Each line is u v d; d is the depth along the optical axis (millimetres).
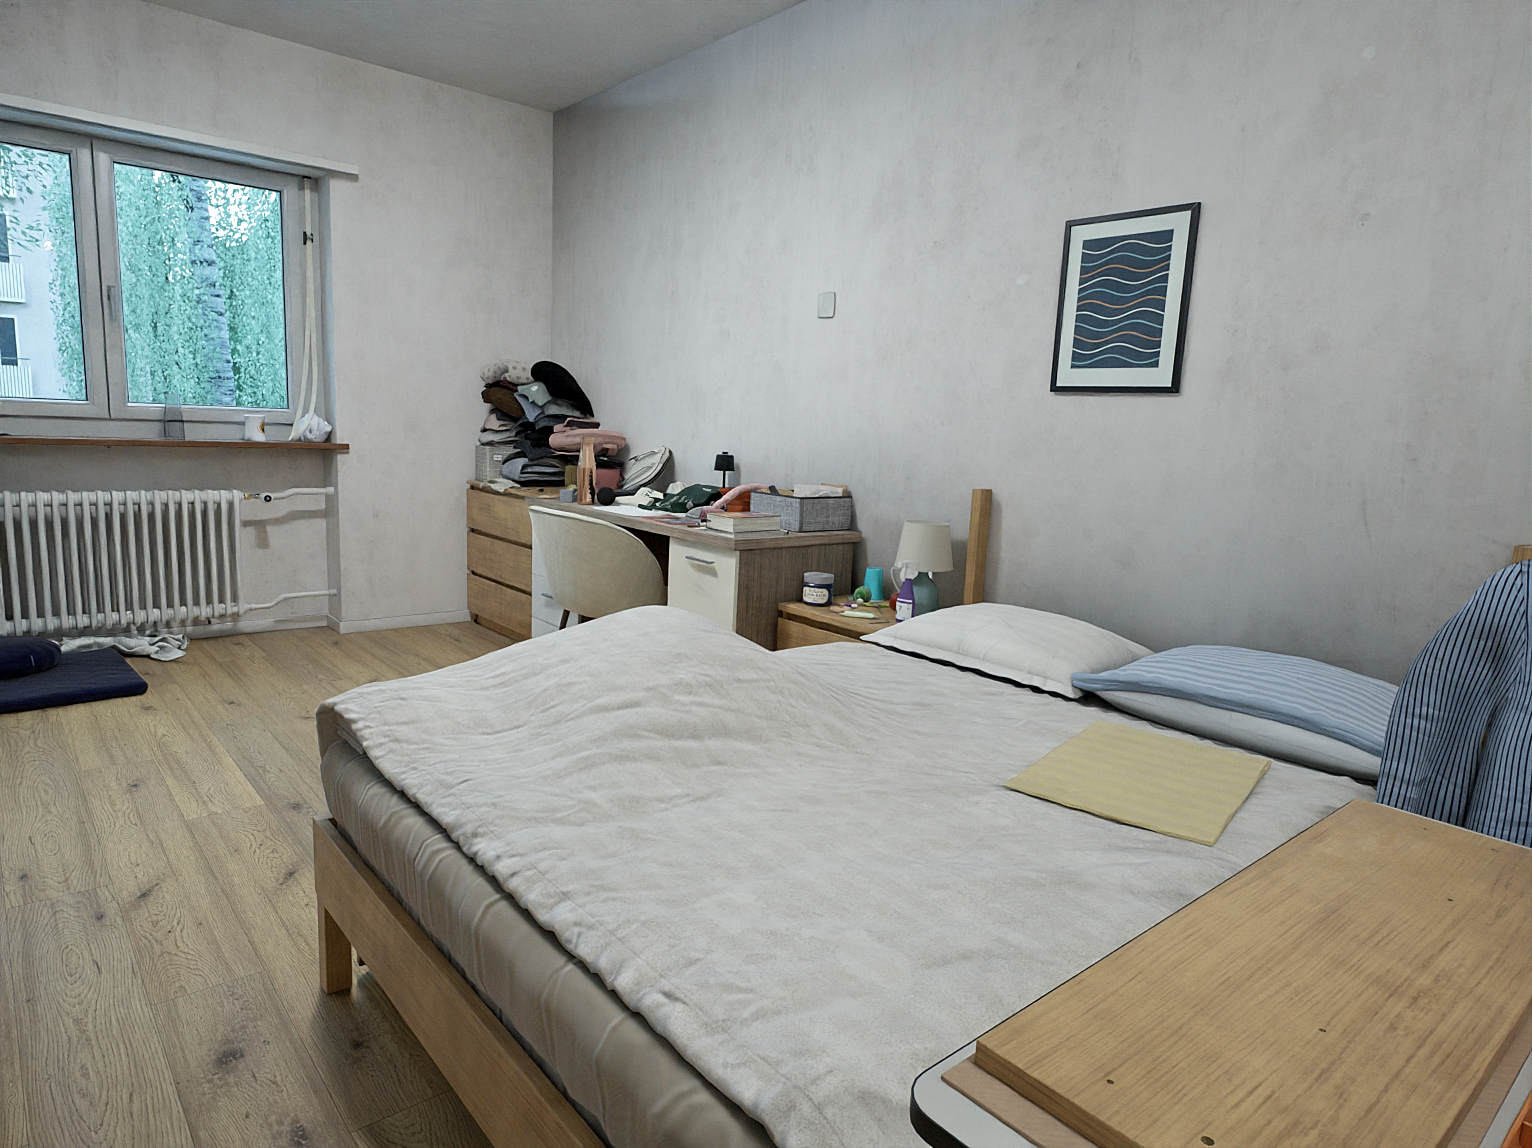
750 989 1003
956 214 3104
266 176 4388
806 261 3659
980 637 2511
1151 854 1374
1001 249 2982
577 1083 1050
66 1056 1670
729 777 1576
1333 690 1956
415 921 1507
